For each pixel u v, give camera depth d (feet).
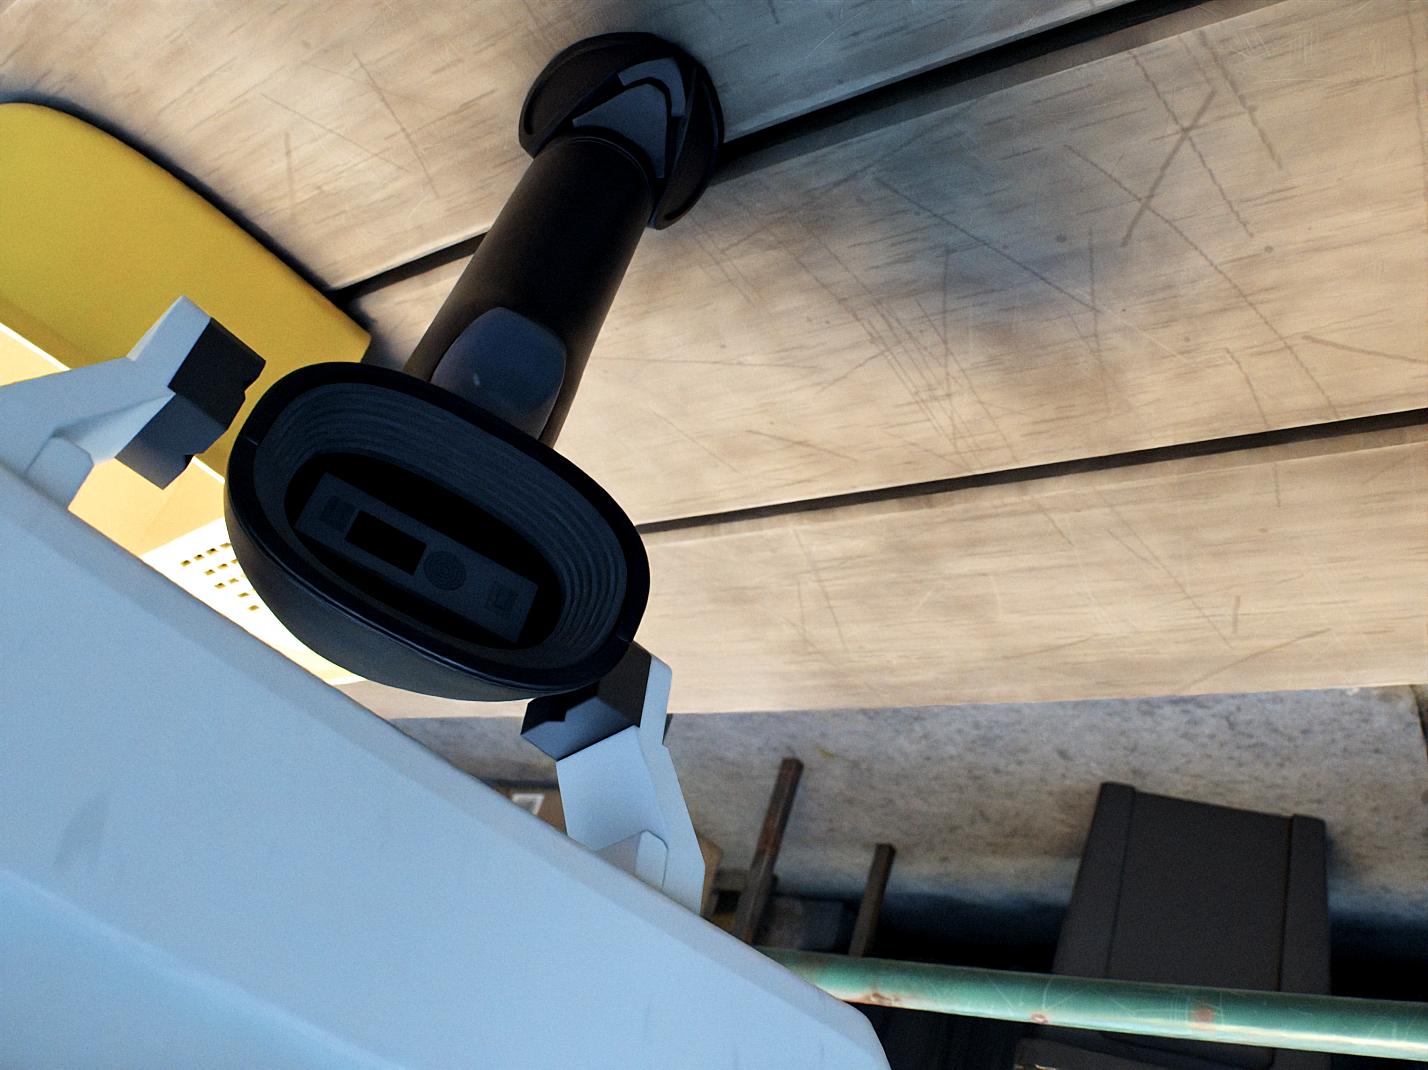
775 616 1.501
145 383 0.495
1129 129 0.814
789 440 1.213
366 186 1.087
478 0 0.884
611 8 0.858
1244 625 1.229
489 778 8.769
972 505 1.205
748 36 0.844
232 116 1.061
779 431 1.206
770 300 1.060
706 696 1.746
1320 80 0.739
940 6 0.780
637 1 0.847
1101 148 0.833
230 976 0.382
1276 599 1.178
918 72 0.835
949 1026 7.477
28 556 0.392
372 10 0.919
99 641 0.399
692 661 1.668
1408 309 0.857
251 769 0.422
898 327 1.040
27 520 0.399
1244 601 1.196
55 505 0.412
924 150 0.882
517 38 0.904
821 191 0.944
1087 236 0.900
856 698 1.615
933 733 6.102
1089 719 5.531
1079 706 5.462
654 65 0.859
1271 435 1.032
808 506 1.321
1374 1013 1.077
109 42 1.026
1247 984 5.286
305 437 0.567
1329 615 1.172
